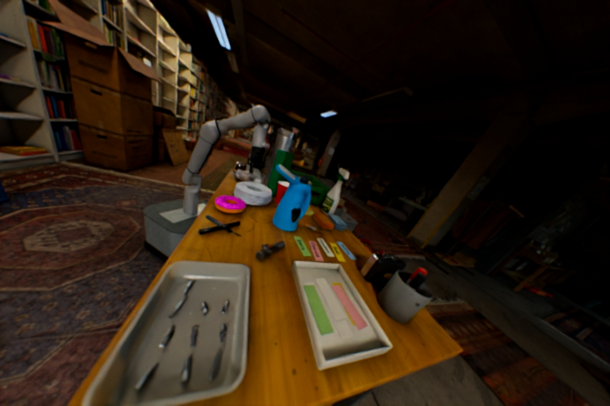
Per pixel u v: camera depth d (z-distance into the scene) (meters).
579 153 2.501
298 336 0.248
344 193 6.491
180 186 2.087
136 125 1.927
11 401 0.444
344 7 2.301
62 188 1.310
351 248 0.591
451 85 2.998
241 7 2.524
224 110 8.884
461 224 2.544
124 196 1.506
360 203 5.661
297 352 0.227
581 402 1.112
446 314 1.559
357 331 0.286
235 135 13.341
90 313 0.689
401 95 3.022
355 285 0.407
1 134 1.350
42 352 0.547
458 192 2.826
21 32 1.183
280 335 0.240
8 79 1.192
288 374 0.201
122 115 1.697
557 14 1.492
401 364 0.261
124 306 0.757
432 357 0.291
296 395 0.186
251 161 0.786
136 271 0.925
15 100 1.336
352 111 6.398
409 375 0.919
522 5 1.508
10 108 1.350
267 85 5.801
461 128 4.417
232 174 0.932
